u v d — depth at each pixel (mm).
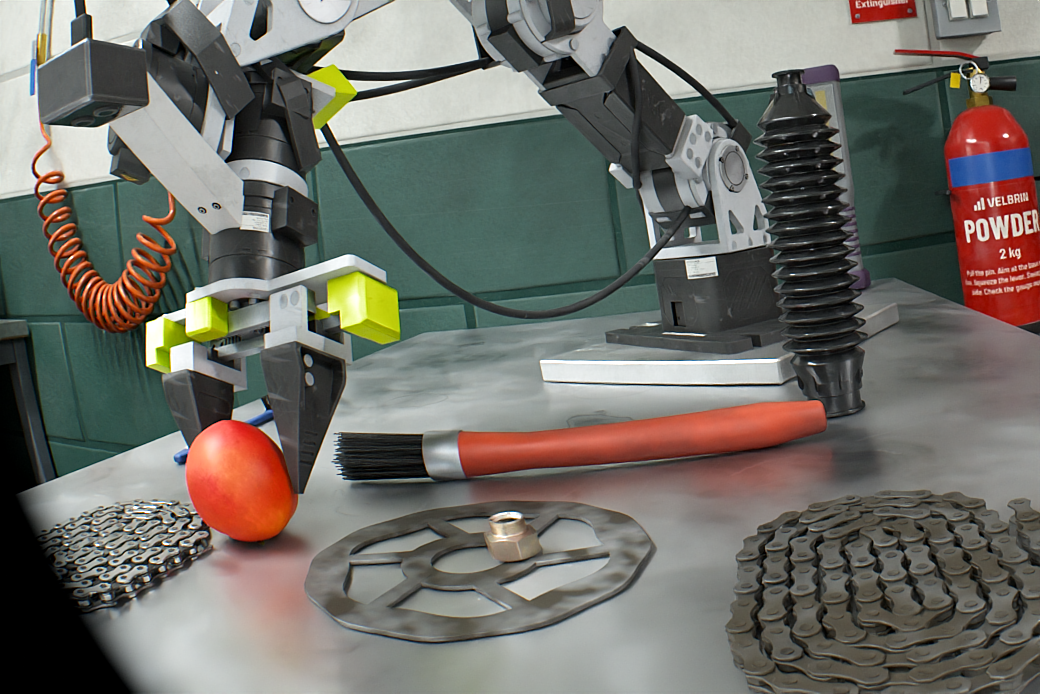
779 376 549
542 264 1069
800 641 194
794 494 330
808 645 189
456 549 272
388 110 1051
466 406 545
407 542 275
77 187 927
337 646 178
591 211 1087
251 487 245
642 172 664
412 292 1033
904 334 685
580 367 613
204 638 158
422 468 356
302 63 387
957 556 233
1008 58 1200
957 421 409
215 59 301
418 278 1036
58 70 198
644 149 625
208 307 290
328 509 306
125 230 942
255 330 306
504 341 891
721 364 565
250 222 312
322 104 388
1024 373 487
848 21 1167
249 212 314
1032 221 1069
